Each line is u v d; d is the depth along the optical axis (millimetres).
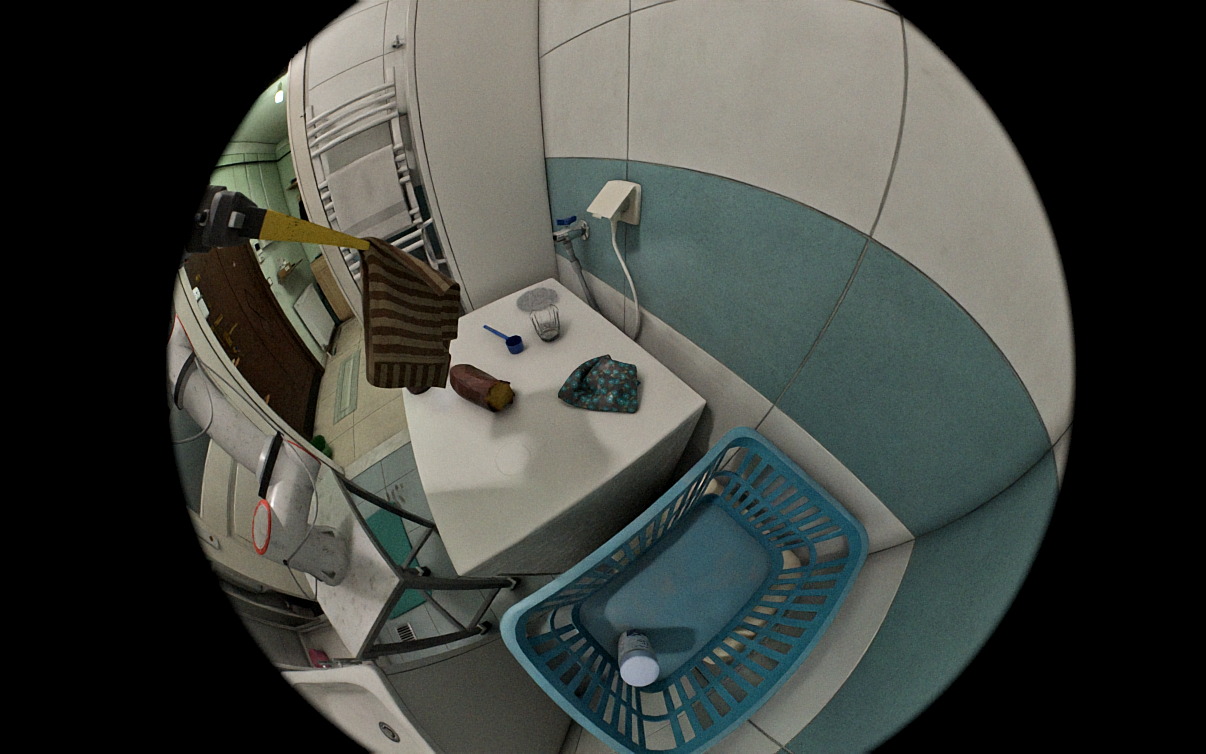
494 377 473
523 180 564
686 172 316
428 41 146
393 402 1441
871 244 181
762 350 379
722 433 559
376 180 472
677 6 116
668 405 473
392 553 820
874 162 128
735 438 423
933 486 180
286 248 1056
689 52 175
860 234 187
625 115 319
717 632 366
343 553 275
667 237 417
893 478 244
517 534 320
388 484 1069
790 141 185
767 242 287
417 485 1097
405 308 217
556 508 350
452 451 398
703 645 349
